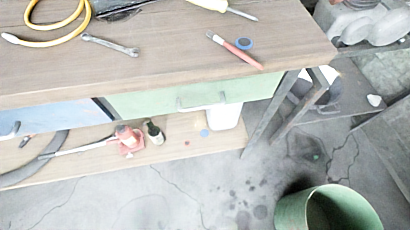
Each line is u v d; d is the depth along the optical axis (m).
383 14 0.650
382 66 1.043
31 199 1.013
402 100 0.905
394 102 0.954
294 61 0.379
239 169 1.103
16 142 0.942
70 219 0.968
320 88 0.653
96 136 0.963
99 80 0.334
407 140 0.979
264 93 0.497
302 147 1.175
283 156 1.145
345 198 0.779
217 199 1.022
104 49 0.374
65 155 0.911
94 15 0.429
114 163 0.894
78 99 0.359
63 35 0.394
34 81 0.332
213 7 0.425
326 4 0.679
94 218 0.971
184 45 0.382
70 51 0.370
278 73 0.432
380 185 1.066
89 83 0.331
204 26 0.413
